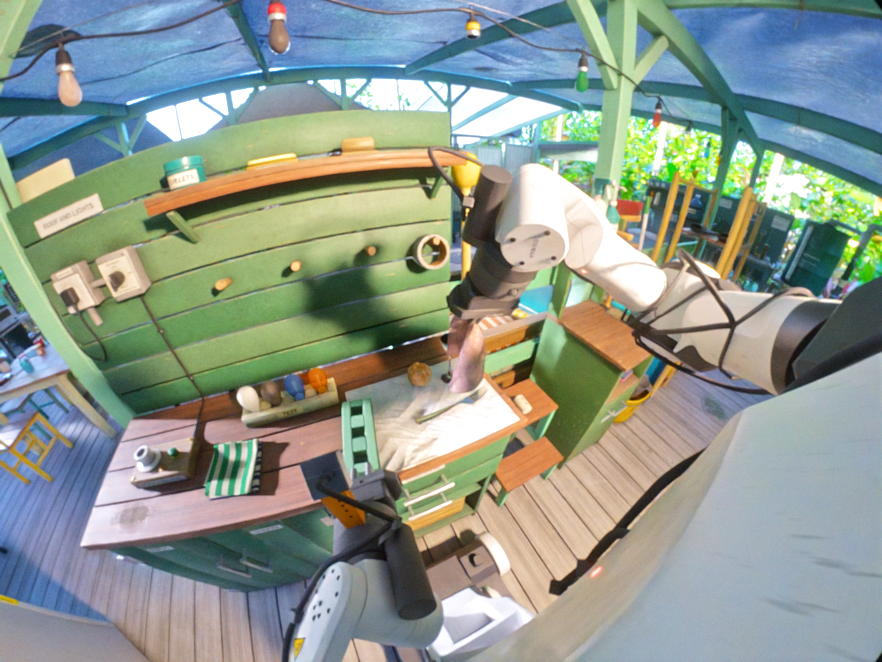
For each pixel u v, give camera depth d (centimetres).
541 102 369.4
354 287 70.1
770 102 82.1
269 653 56.7
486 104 424.8
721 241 109.6
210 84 199.3
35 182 26.2
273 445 55.2
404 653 54.5
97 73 74.7
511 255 24.8
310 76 242.1
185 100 196.0
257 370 70.5
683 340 24.3
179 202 35.4
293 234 56.5
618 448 129.6
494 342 127.5
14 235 24.7
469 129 580.2
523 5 93.9
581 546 90.2
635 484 109.3
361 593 16.3
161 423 57.6
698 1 37.2
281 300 63.5
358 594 16.0
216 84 202.5
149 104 177.2
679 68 103.7
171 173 33.3
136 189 35.8
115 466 43.7
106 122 160.1
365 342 81.0
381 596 17.0
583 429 104.4
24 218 23.8
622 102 69.0
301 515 47.6
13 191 22.7
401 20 121.0
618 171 86.5
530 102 401.4
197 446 51.6
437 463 52.8
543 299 154.6
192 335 57.0
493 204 25.0
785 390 5.8
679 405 146.9
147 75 116.0
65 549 61.2
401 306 79.3
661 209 322.2
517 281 30.7
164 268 46.5
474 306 39.2
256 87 226.6
